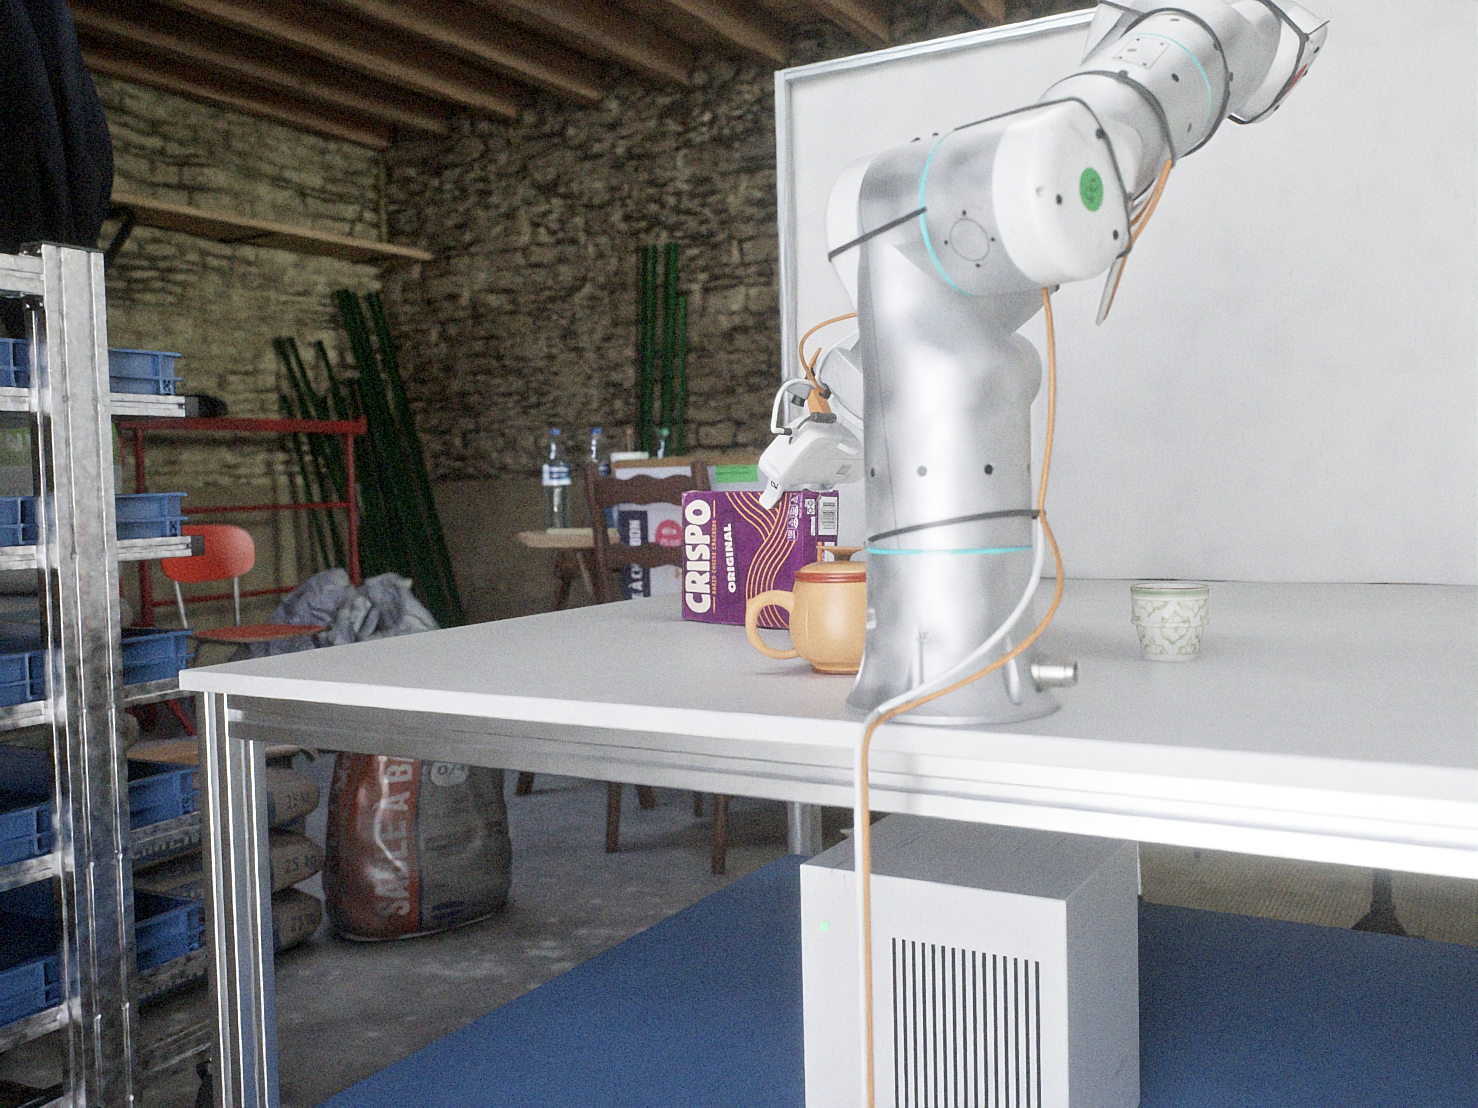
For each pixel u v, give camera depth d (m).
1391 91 1.944
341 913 2.698
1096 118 0.916
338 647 1.502
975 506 0.956
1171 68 1.011
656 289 6.267
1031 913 1.217
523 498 6.655
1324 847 0.819
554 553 6.579
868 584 1.012
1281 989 1.739
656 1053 1.592
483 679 1.226
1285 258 2.012
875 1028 1.303
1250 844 0.841
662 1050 1.600
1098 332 2.168
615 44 5.510
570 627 1.650
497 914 2.871
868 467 1.002
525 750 1.138
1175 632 1.221
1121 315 2.156
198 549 1.799
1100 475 2.178
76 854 1.592
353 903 2.683
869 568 1.008
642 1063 1.566
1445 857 0.786
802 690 1.116
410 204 6.974
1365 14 1.954
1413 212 1.938
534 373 6.652
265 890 1.365
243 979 1.342
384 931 2.691
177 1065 1.769
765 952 1.923
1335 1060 1.528
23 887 1.989
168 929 1.780
